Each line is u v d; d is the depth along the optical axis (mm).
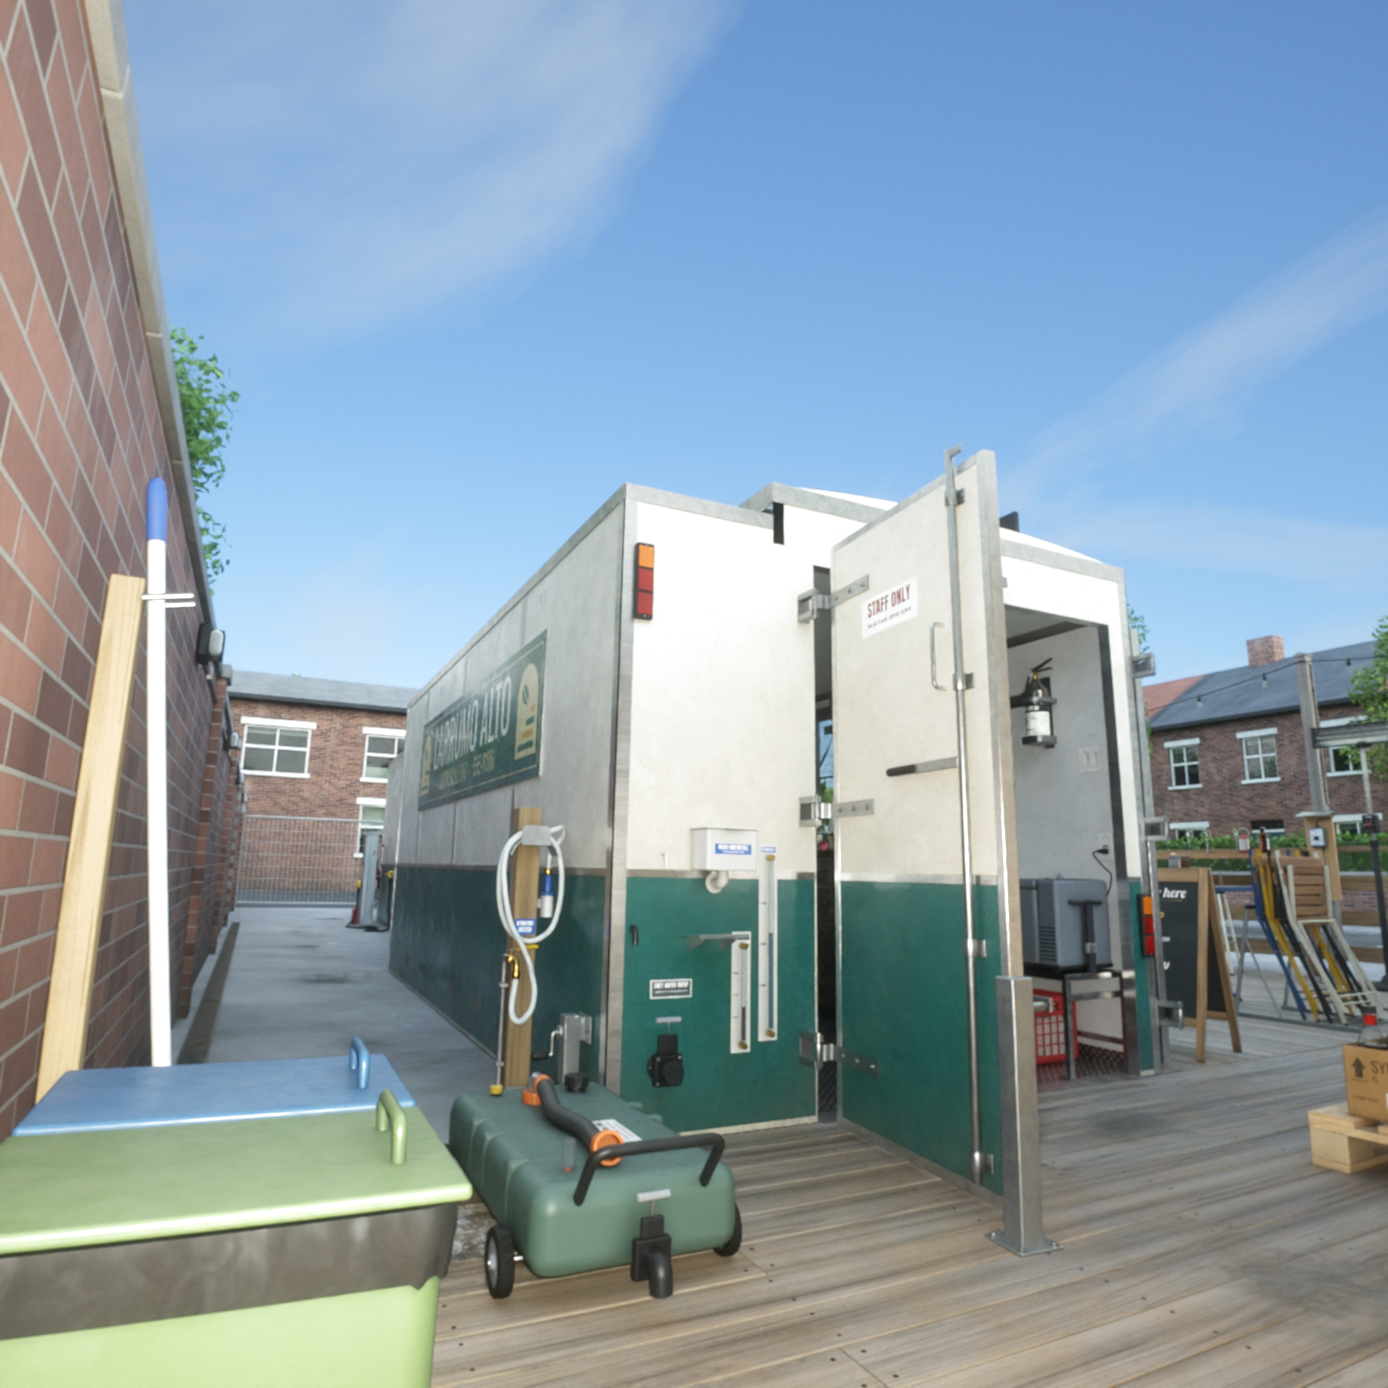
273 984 5594
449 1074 3334
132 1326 570
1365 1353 1410
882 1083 2489
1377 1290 1634
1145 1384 1337
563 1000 2920
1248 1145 2565
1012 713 4406
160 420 1862
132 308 1436
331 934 9557
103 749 1165
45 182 913
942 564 2448
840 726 2891
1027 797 4262
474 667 4787
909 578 2594
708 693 2898
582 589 3197
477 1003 3969
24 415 953
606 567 2983
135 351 1507
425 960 5211
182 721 3082
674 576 2917
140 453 1679
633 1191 1629
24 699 1087
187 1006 4309
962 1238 1903
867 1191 2189
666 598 2889
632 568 2848
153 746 1201
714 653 2934
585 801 2928
